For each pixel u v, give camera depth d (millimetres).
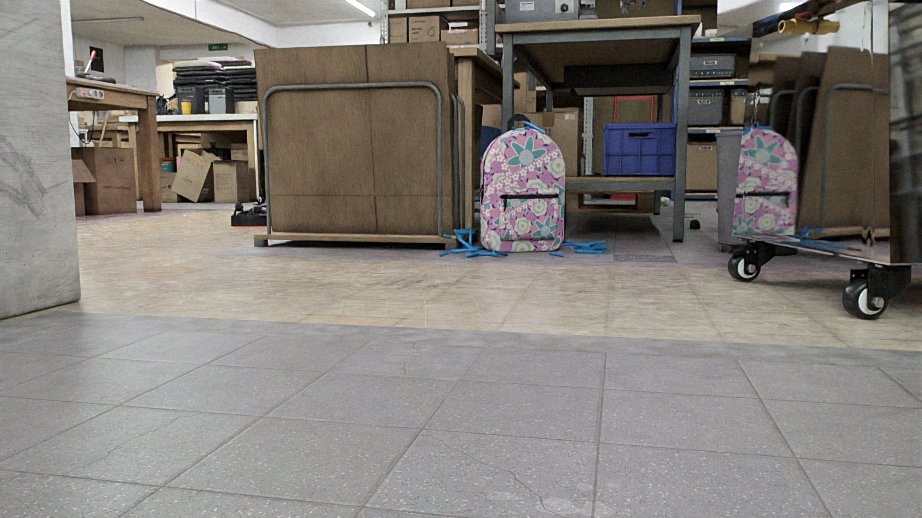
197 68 7403
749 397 951
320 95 2701
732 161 2499
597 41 2932
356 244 2899
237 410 906
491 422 860
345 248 2754
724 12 1871
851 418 870
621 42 3220
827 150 1550
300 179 2807
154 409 911
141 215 4786
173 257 2489
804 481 696
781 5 1608
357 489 681
